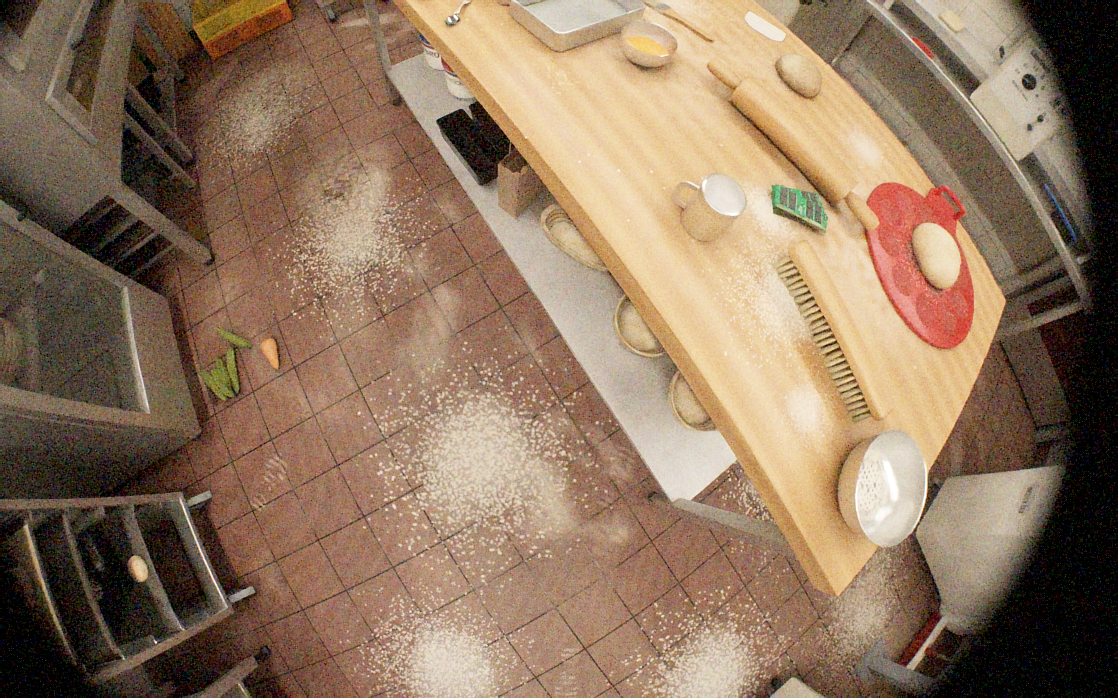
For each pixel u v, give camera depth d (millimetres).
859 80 1789
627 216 609
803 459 481
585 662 1050
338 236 1579
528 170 1173
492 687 1010
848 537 435
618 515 1242
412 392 1373
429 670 1025
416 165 1711
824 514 450
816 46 1489
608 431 1345
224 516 1167
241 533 1152
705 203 531
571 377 1410
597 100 696
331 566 1142
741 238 604
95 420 719
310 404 1340
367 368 1396
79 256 882
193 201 1631
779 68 753
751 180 648
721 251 594
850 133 720
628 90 710
